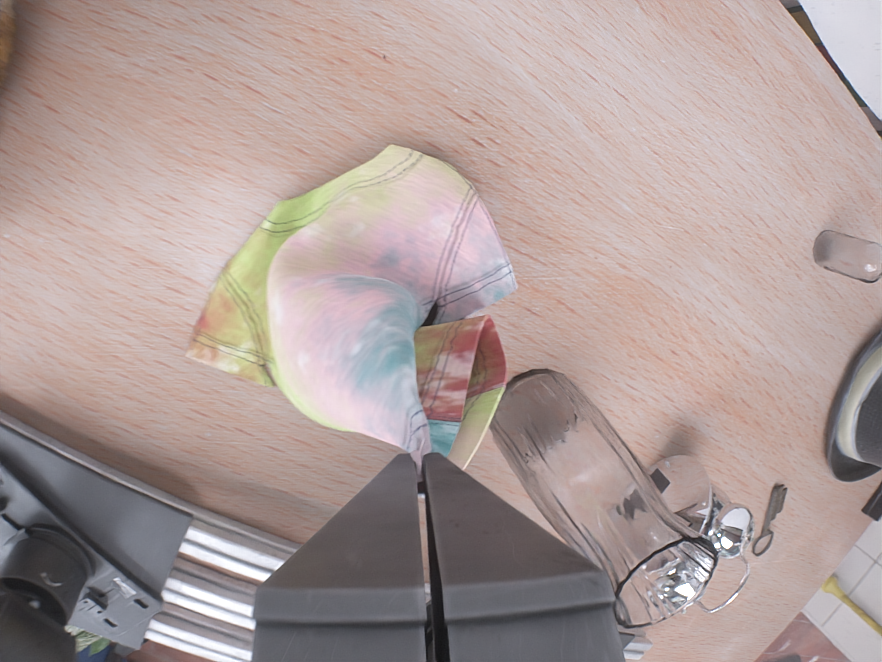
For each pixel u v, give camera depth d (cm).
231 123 31.6
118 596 35.8
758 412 50.1
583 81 35.5
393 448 41.7
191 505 39.1
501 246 34.6
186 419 37.3
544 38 33.9
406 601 7.0
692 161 39.3
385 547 8.7
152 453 37.5
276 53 30.7
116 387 35.3
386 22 31.5
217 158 32.1
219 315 34.6
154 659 140.2
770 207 42.4
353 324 22.1
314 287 26.1
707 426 48.8
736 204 41.4
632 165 38.3
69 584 30.5
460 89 34.0
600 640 6.7
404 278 33.3
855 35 34.7
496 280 34.8
